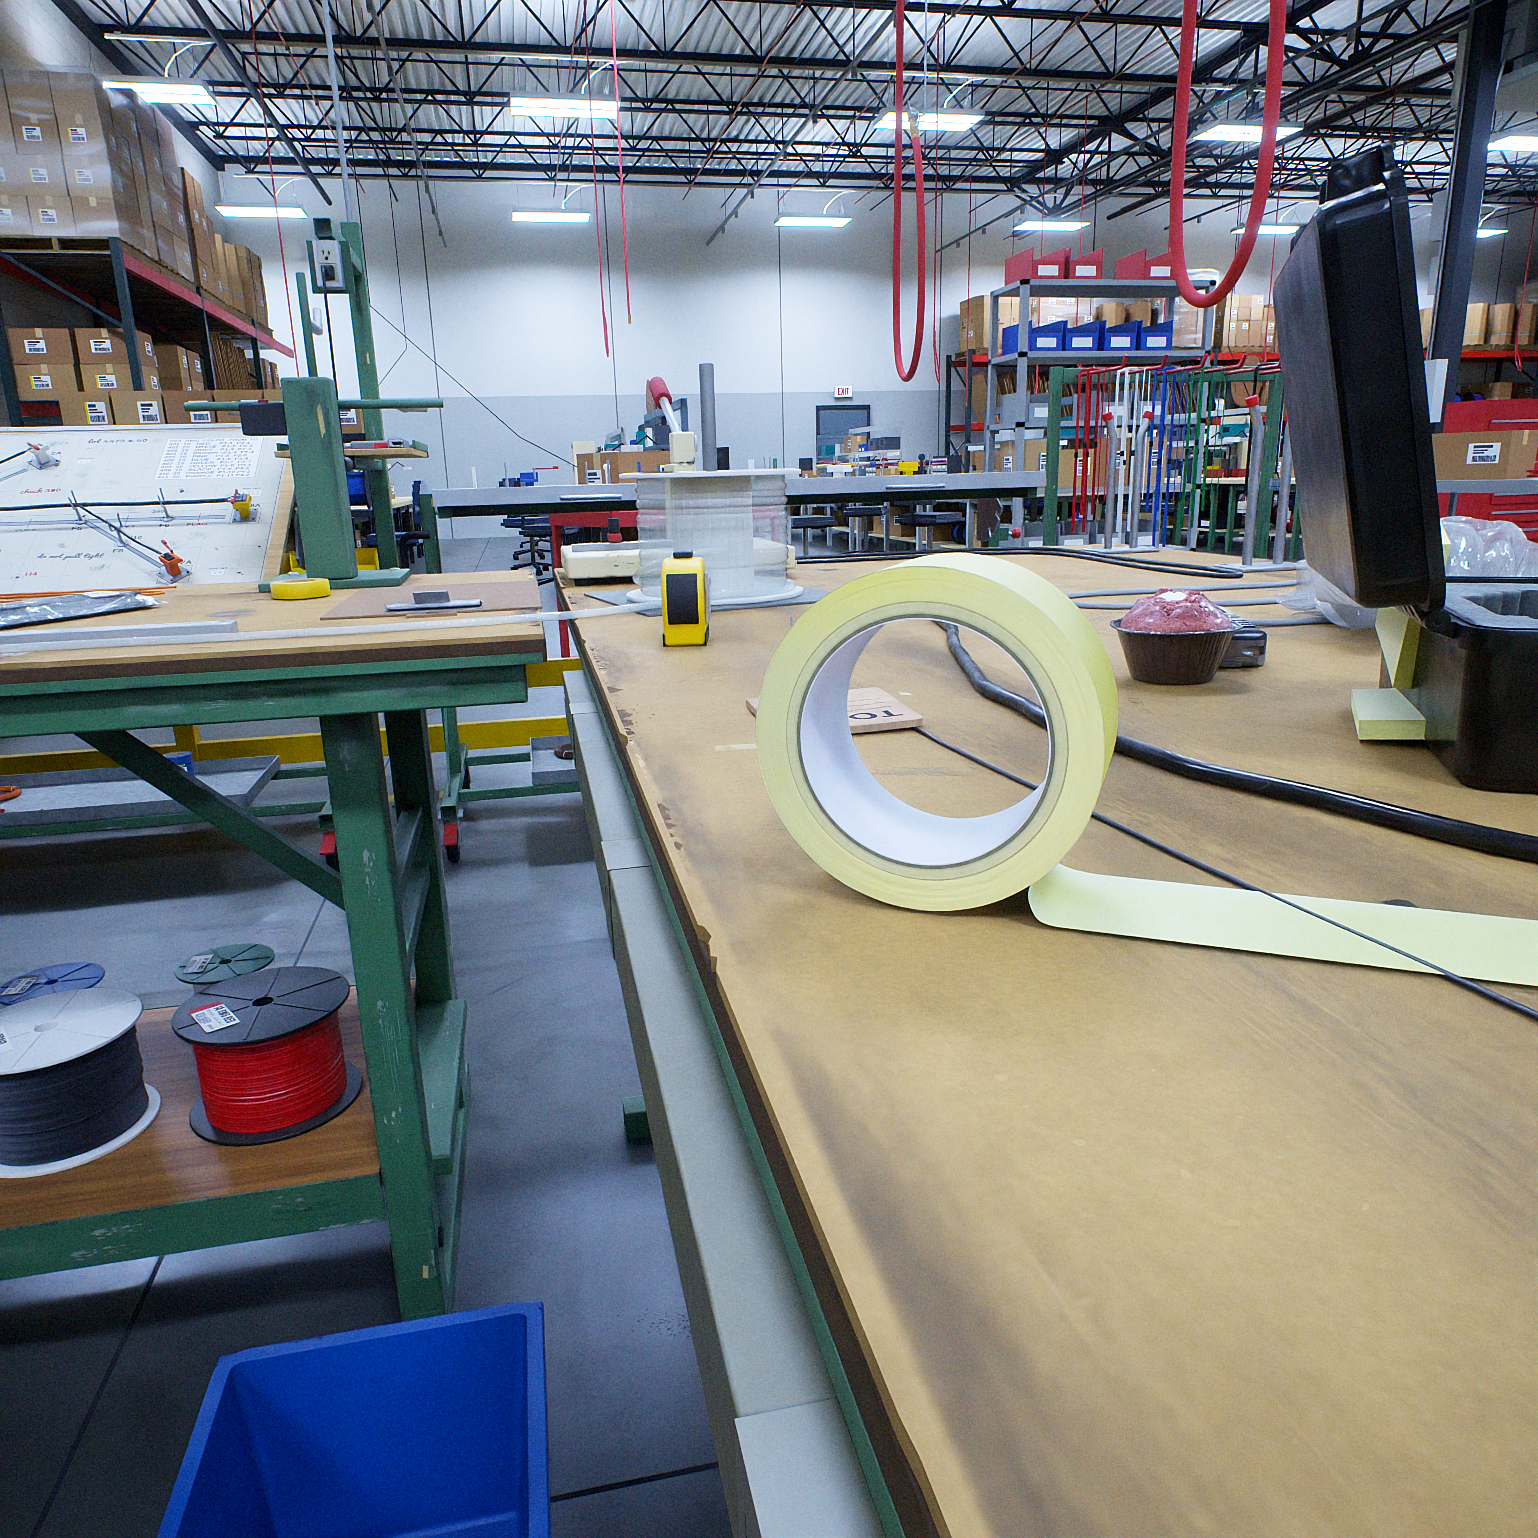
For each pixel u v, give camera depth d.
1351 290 0.419
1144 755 0.502
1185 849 0.394
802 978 0.302
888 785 0.484
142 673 0.924
